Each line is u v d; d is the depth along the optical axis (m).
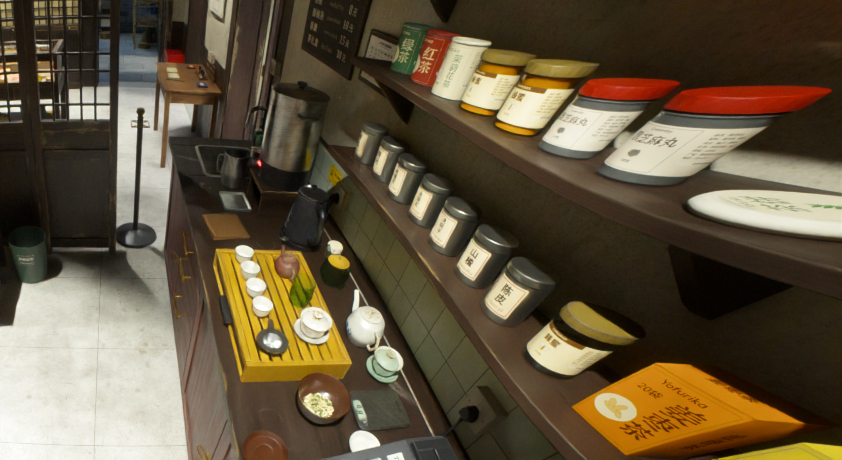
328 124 1.737
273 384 1.205
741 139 0.494
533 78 0.659
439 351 1.066
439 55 0.892
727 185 0.533
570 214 0.719
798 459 0.444
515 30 0.821
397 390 1.174
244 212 1.868
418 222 0.994
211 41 3.874
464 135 0.744
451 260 0.893
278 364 1.165
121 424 2.121
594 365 0.663
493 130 0.720
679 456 0.534
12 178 2.725
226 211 1.870
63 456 1.988
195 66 4.188
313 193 1.569
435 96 0.877
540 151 0.645
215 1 3.503
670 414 0.506
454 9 0.971
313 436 1.077
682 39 0.612
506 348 0.693
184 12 5.312
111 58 2.212
